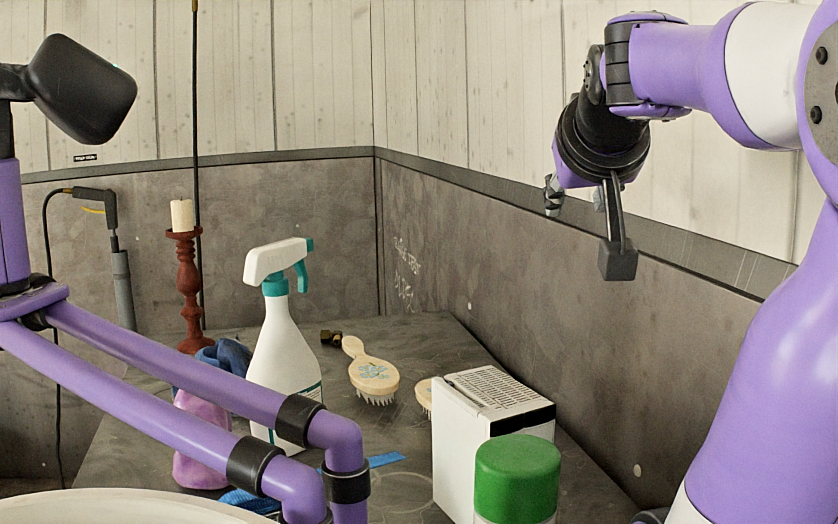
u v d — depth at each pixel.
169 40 1.996
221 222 2.170
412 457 0.788
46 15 1.867
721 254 0.517
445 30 1.282
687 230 0.569
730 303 0.511
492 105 1.057
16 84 0.313
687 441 0.579
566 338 0.849
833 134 0.133
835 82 0.129
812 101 0.140
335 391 0.990
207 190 2.136
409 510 0.673
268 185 2.181
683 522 0.213
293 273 2.266
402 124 1.757
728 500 0.187
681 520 0.215
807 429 0.155
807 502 0.163
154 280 2.157
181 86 2.040
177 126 2.066
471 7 1.110
